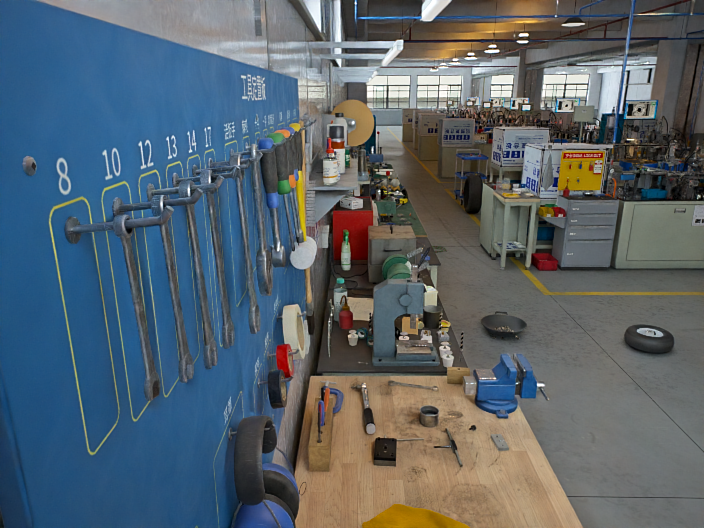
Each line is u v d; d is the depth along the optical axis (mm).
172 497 486
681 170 5789
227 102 693
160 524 457
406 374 2188
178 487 502
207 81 601
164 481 465
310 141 1501
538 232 6545
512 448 1648
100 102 350
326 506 1418
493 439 1676
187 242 527
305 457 1608
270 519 679
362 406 1870
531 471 1549
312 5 3011
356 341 2367
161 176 458
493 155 9004
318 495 1457
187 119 529
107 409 359
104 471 355
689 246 5903
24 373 270
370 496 1452
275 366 1097
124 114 386
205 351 460
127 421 390
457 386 1997
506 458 1603
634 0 5496
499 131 8630
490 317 4553
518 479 1516
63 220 306
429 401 1899
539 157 6155
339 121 2602
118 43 378
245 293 801
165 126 468
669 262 5956
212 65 622
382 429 1741
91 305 337
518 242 6238
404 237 3078
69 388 312
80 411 324
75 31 321
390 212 4433
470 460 1594
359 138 3193
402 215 4984
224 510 676
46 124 290
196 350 557
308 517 1382
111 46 367
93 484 341
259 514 680
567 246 5882
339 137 2241
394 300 2151
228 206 696
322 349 2335
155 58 446
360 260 3597
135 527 406
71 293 314
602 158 5916
